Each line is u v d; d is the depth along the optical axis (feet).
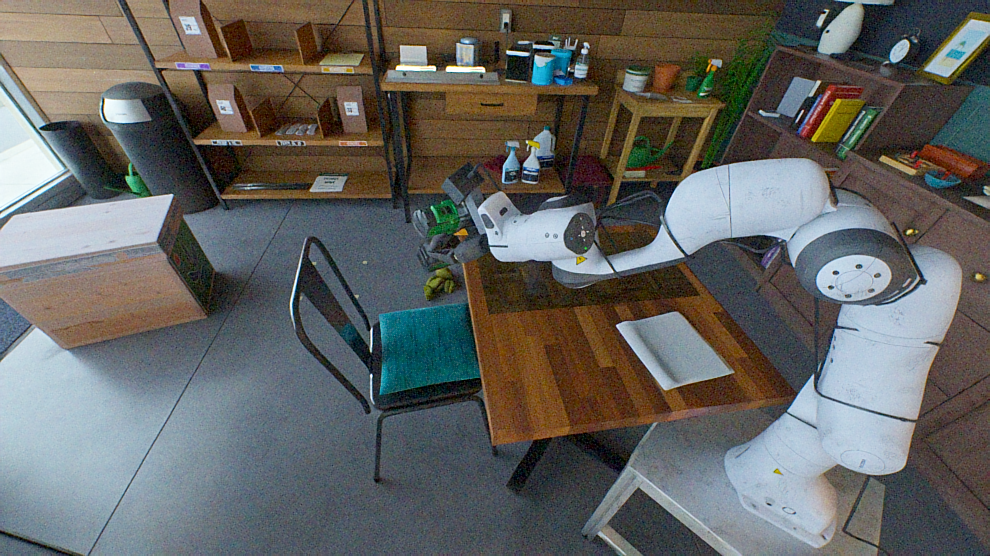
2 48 7.199
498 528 4.139
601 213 2.151
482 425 5.018
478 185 2.245
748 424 3.176
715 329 3.173
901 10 5.863
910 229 4.658
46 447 4.560
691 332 3.110
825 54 6.333
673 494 2.736
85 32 7.148
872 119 5.485
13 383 5.167
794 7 7.664
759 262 7.534
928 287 1.558
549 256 2.039
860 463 1.861
